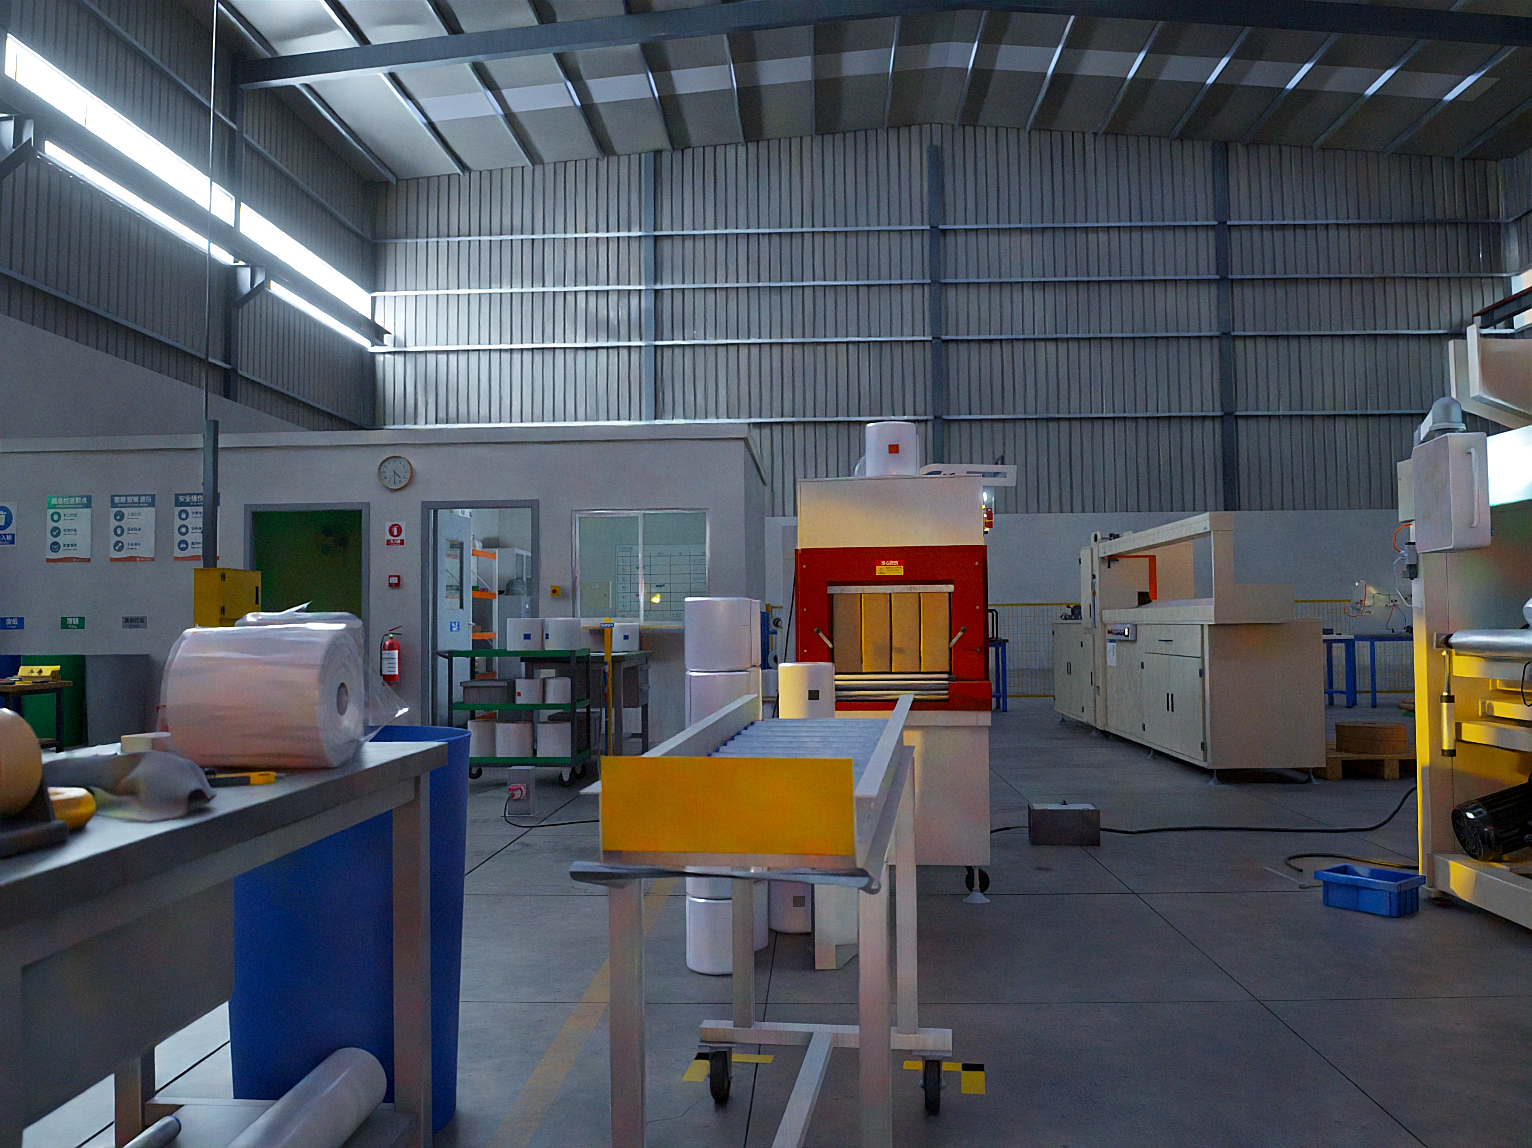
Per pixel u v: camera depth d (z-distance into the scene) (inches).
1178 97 930.46
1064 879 185.17
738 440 414.61
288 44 784.96
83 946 46.11
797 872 56.92
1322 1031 114.39
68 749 394.61
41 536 422.77
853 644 180.42
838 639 180.78
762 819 59.67
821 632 179.30
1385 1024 115.83
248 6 733.84
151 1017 50.75
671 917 164.09
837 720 104.47
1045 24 834.18
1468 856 162.04
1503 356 158.83
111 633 420.18
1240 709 286.07
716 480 414.29
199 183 745.17
